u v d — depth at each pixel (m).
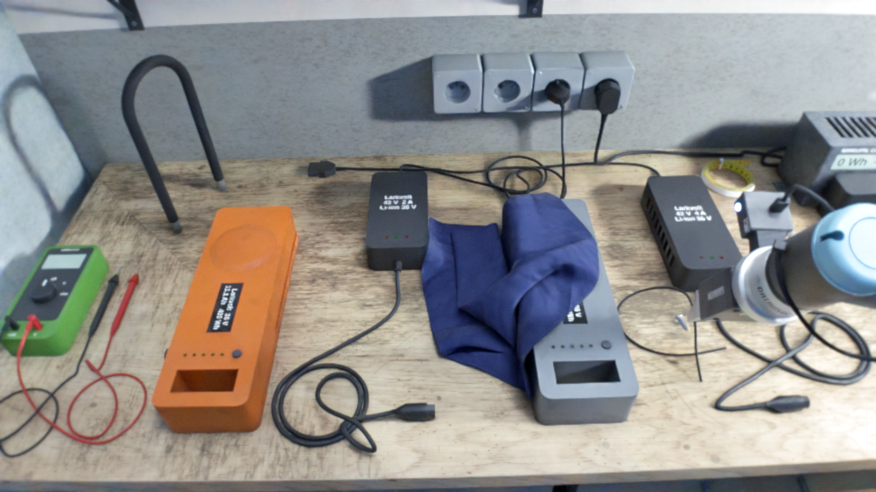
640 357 0.750
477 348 0.763
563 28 0.904
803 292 0.451
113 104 0.980
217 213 0.867
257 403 0.681
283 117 1.007
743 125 1.033
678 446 0.664
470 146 1.057
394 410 0.689
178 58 0.925
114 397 0.714
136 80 0.766
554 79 0.908
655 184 0.916
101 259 0.853
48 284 0.784
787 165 0.976
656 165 1.028
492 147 1.059
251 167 1.043
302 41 0.911
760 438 0.667
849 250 0.398
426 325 0.792
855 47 0.928
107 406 0.711
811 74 0.962
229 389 0.708
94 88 0.958
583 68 0.898
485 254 0.872
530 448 0.667
